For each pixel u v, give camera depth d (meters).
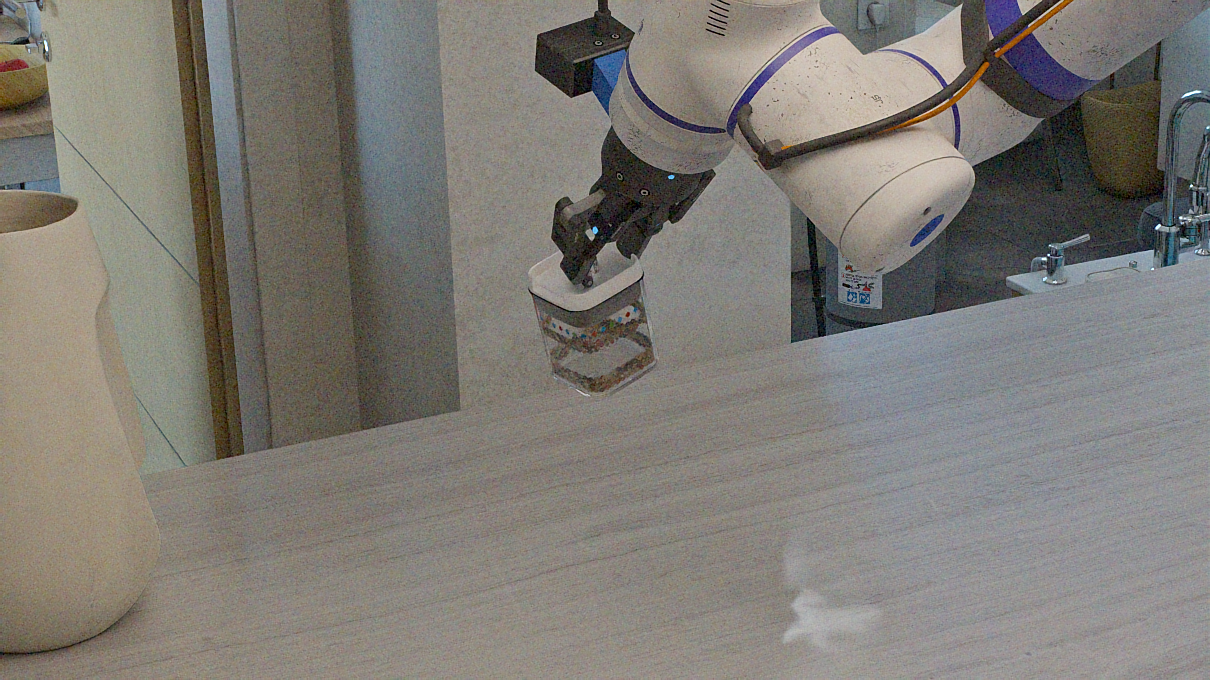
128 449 1.814
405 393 2.821
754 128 1.494
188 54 2.974
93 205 3.701
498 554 1.995
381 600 1.919
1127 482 2.096
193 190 3.033
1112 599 1.878
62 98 3.796
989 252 5.646
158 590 1.951
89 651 1.850
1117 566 1.935
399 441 2.243
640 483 2.129
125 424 1.889
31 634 1.821
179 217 3.120
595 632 1.852
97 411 1.784
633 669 1.792
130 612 1.914
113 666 1.825
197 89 2.981
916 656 1.797
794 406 2.296
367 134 2.783
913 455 2.170
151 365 3.481
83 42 3.542
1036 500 2.065
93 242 1.805
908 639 1.824
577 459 2.187
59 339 1.758
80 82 3.623
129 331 3.600
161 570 1.987
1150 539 1.982
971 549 1.974
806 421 2.258
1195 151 5.766
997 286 5.405
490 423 2.279
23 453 1.755
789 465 2.157
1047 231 5.789
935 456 2.166
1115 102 6.080
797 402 2.306
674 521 2.048
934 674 1.769
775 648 1.817
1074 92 1.542
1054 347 2.428
